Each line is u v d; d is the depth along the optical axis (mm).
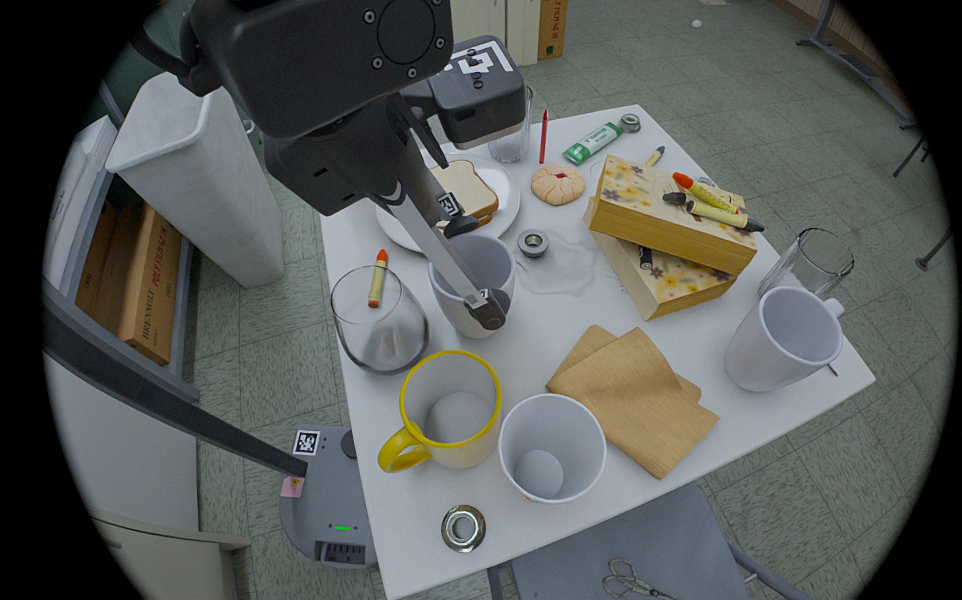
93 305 1035
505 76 196
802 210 1592
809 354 370
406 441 306
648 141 641
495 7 1896
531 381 422
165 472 907
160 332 1104
